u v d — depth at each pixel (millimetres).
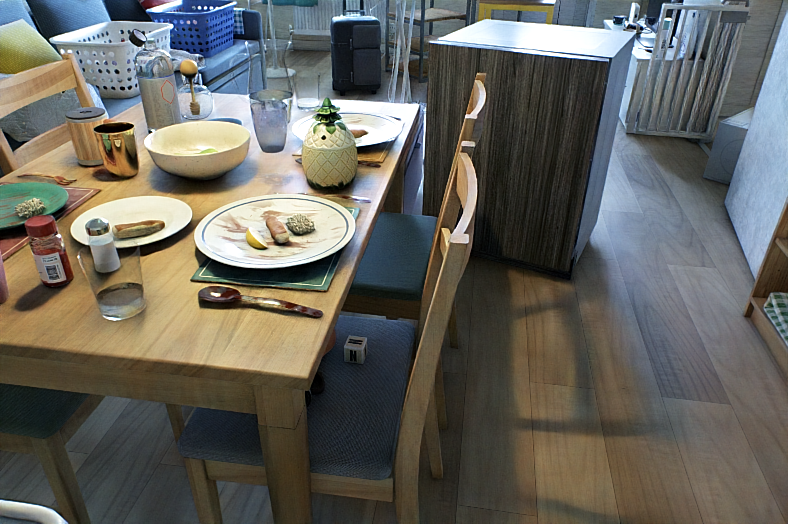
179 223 1064
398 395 1142
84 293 901
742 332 2075
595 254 2527
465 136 1247
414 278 1496
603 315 2152
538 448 1624
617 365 1920
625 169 3342
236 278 931
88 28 3038
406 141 1513
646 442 1646
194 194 1208
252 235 999
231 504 1465
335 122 1196
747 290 2301
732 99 4103
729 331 2079
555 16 5712
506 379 1858
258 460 1021
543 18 5737
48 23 3164
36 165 1330
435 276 1233
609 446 1633
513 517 1441
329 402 1118
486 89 2062
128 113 1660
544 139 2047
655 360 1943
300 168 1331
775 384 1852
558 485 1522
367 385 1160
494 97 2061
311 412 1096
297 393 845
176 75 3324
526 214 2204
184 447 1035
